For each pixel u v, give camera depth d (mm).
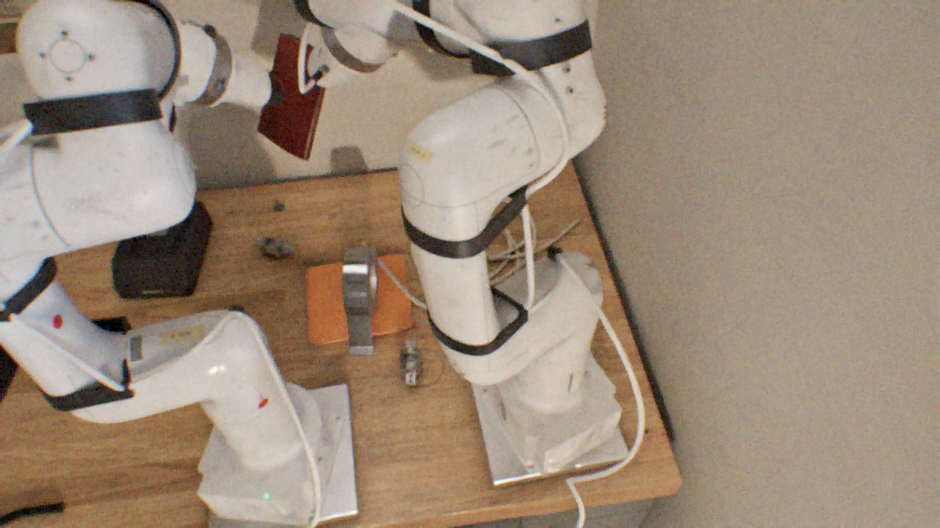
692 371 762
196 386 564
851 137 440
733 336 647
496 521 875
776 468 592
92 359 537
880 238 423
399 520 752
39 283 472
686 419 798
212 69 653
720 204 643
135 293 956
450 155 433
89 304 962
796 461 556
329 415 814
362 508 761
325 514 740
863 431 463
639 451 801
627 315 991
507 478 763
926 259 386
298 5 592
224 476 694
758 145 560
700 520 789
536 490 772
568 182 1114
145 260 942
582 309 603
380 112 1061
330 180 1127
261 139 1070
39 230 423
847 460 485
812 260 501
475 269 480
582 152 1148
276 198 1100
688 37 673
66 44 399
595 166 1075
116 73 411
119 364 549
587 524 941
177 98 643
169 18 535
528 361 586
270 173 1128
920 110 378
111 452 811
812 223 495
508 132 446
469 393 856
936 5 359
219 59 657
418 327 925
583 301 602
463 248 462
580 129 479
